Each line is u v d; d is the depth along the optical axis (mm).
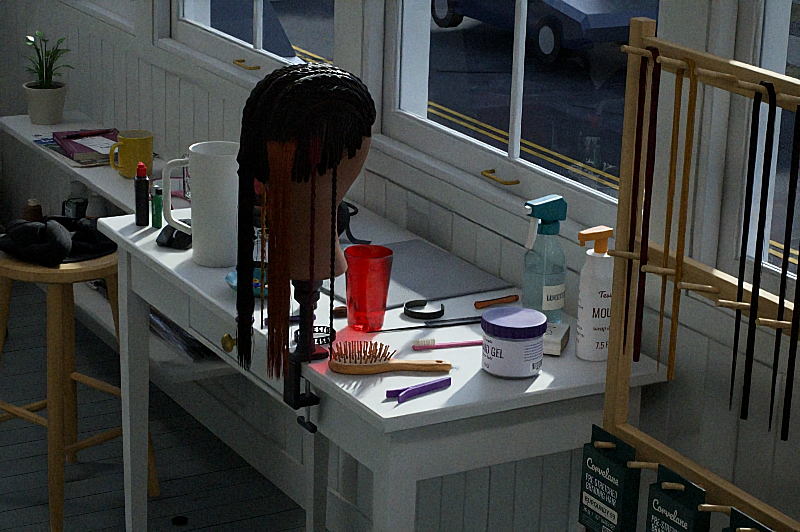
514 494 3431
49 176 5396
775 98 2367
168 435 4547
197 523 4095
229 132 4301
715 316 2873
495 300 3202
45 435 4524
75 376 4261
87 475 4314
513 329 2845
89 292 4682
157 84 4630
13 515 4104
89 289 4704
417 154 3626
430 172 3563
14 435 4518
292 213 2836
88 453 4431
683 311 2939
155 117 4666
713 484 2597
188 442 4511
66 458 4383
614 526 2724
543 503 3348
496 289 3280
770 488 2806
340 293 3223
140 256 3445
